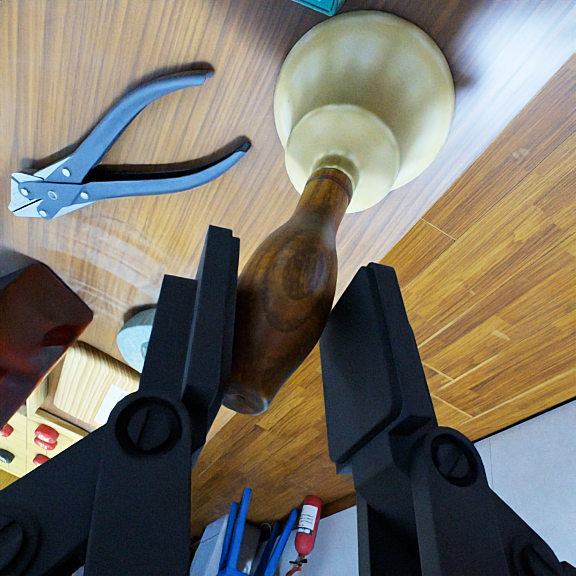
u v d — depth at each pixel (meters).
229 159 0.219
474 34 0.167
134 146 0.247
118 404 0.062
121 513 0.054
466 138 0.194
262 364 0.088
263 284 0.097
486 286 1.199
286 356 0.092
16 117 0.256
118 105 0.215
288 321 0.094
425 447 0.074
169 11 0.193
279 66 0.195
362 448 0.088
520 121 0.900
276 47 0.190
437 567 0.063
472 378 1.464
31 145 0.267
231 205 0.256
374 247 0.247
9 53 0.229
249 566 2.980
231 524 2.812
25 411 0.502
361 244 0.248
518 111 0.181
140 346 0.348
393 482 0.079
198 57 0.203
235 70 0.202
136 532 0.053
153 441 0.061
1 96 0.249
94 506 0.053
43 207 0.277
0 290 0.324
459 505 0.069
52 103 0.242
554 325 1.224
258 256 0.107
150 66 0.212
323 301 0.102
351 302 0.103
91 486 0.060
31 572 0.052
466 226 1.094
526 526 0.077
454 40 0.170
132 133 0.241
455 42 0.171
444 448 0.076
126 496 0.055
